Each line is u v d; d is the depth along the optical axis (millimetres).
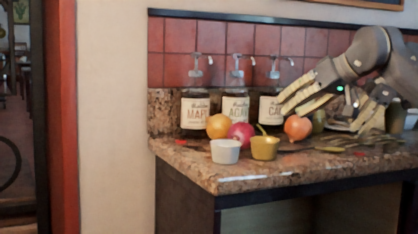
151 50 1249
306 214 1617
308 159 1061
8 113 6932
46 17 1392
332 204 1538
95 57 1192
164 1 1253
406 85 803
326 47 1538
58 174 1274
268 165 993
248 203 1005
